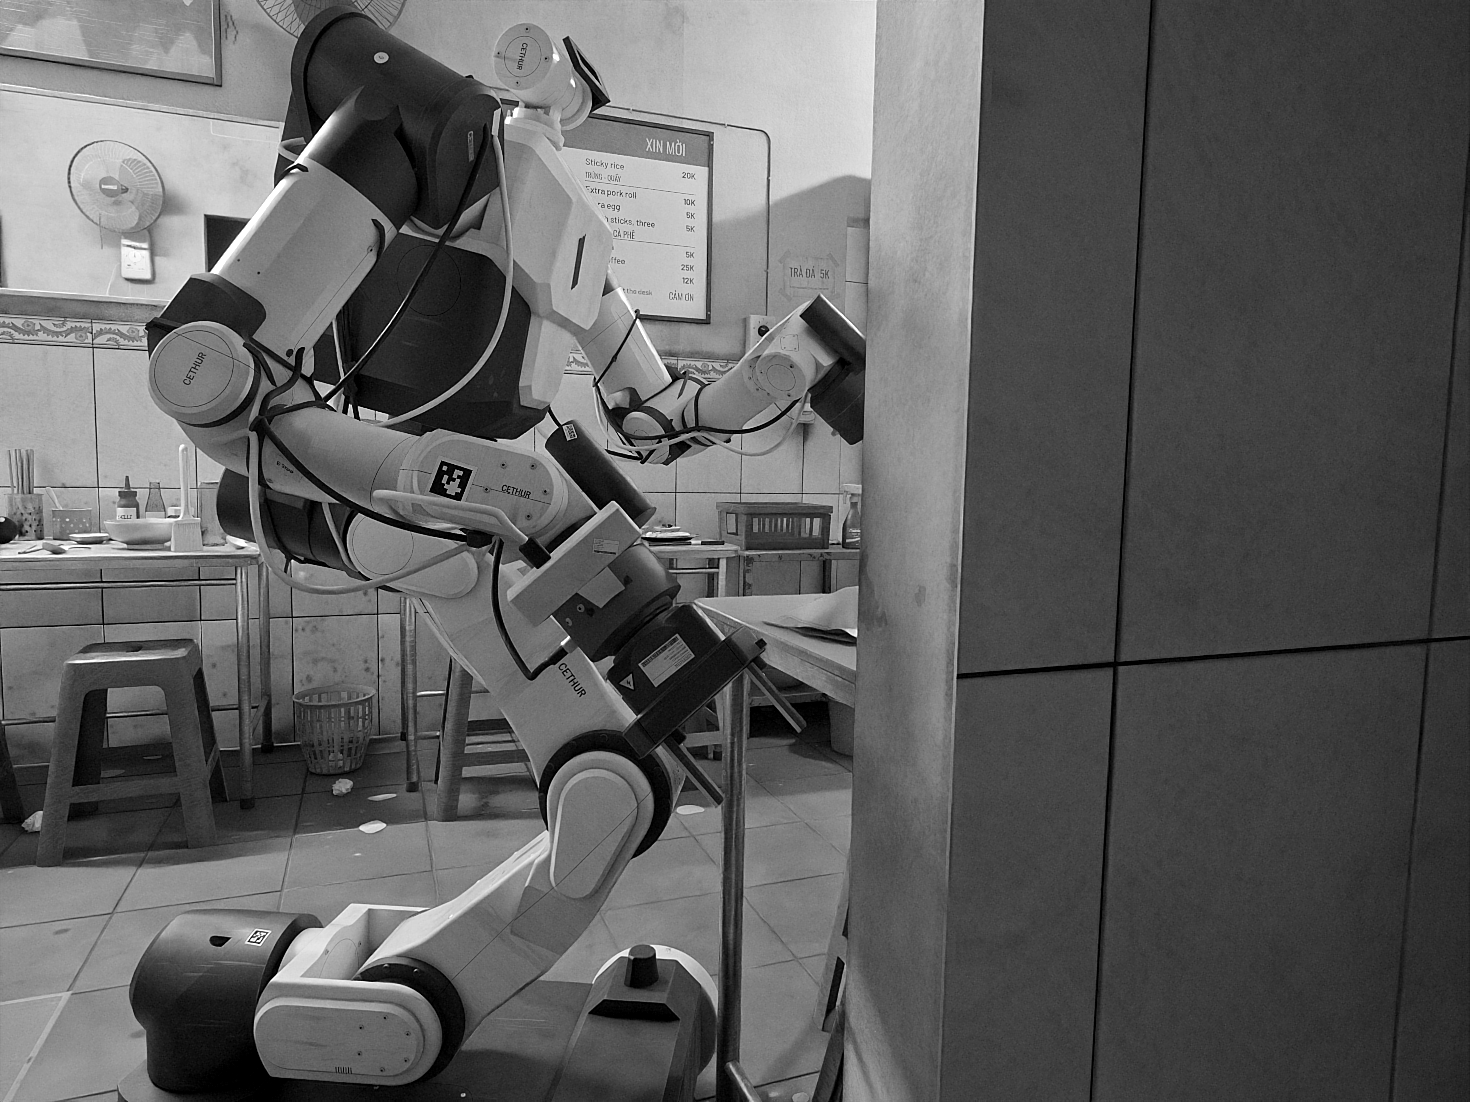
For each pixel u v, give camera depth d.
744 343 3.367
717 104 3.254
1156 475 0.487
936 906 0.471
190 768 2.133
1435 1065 0.619
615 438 3.225
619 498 0.699
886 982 0.518
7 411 2.591
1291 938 0.557
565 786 0.950
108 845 2.138
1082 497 0.471
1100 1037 0.507
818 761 2.852
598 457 0.708
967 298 0.440
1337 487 0.538
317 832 2.237
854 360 1.043
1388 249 0.536
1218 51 0.478
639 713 0.665
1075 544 0.472
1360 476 0.544
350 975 1.123
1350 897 0.573
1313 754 0.550
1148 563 0.491
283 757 2.788
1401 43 0.526
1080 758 0.486
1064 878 0.489
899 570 0.500
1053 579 0.469
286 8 2.753
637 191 3.165
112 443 2.688
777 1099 1.325
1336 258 0.522
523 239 0.876
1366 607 0.556
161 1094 1.033
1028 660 0.467
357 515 0.956
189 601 2.794
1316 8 0.500
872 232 0.523
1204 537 0.503
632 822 0.946
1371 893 0.580
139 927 1.771
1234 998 0.543
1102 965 0.504
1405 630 0.570
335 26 0.747
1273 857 0.545
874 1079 0.532
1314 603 0.539
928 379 0.472
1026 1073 0.491
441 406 0.929
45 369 2.615
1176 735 0.509
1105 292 0.465
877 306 0.518
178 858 2.076
